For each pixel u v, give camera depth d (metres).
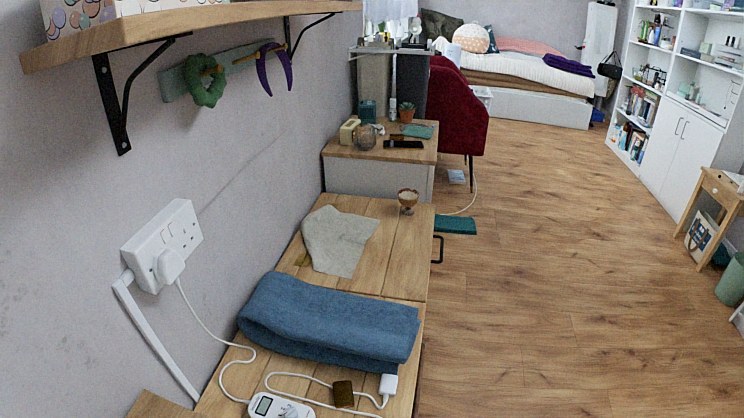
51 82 0.272
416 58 1.398
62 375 0.305
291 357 0.689
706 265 1.474
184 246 0.519
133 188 0.433
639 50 2.451
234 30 0.614
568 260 1.607
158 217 0.479
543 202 2.083
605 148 2.944
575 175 2.419
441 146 1.997
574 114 3.283
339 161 1.230
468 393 1.056
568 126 3.374
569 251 1.666
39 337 0.278
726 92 1.496
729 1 1.285
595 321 1.264
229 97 0.647
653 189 2.172
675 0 1.715
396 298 0.838
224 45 0.594
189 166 0.558
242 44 0.654
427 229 1.072
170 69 0.450
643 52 2.447
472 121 1.870
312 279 0.892
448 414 0.996
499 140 2.978
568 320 1.286
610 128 2.951
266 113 0.814
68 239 0.325
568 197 2.137
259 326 0.728
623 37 3.258
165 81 0.444
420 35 4.130
